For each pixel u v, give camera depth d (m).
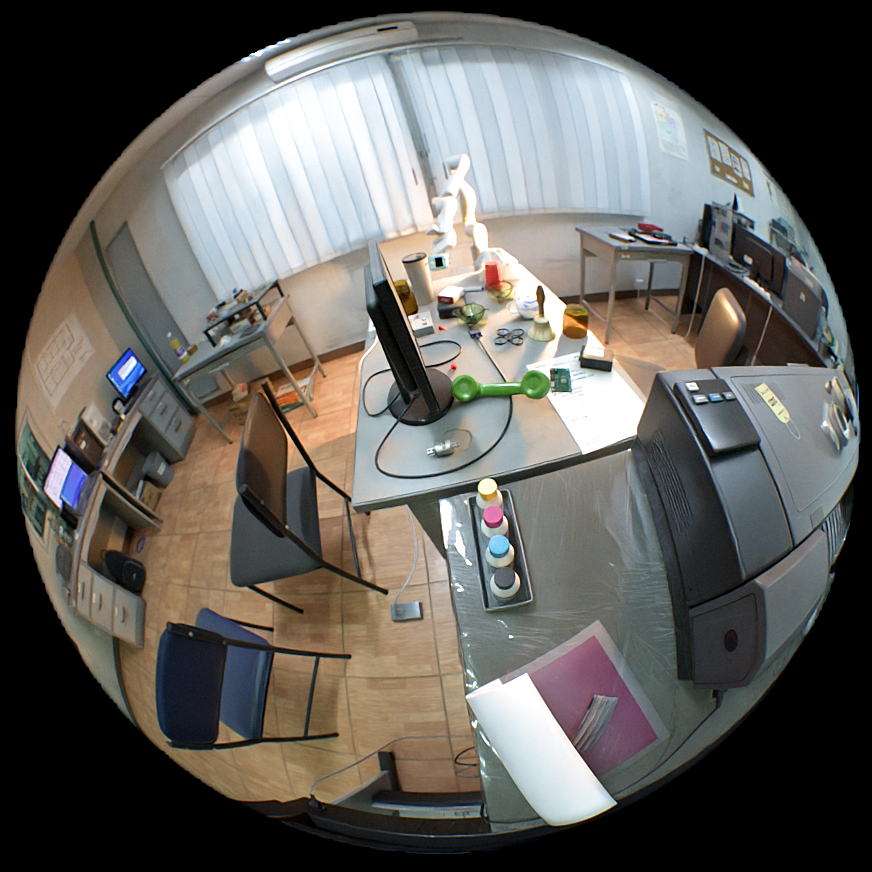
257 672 0.582
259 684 0.558
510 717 0.219
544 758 0.165
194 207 1.148
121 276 1.287
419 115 1.072
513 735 0.202
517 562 0.449
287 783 0.470
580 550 0.437
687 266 1.372
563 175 1.403
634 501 0.462
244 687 0.535
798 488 0.179
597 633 0.341
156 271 1.420
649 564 0.383
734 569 0.186
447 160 1.078
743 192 0.996
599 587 0.388
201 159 0.875
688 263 1.353
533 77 0.784
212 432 2.261
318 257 1.739
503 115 1.075
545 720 0.205
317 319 2.162
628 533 0.430
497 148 1.275
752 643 0.109
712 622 0.202
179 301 1.703
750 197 0.986
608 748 0.195
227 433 2.178
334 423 1.918
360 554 1.300
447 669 0.902
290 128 0.964
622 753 0.176
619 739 0.201
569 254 1.950
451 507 0.546
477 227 1.355
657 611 0.328
